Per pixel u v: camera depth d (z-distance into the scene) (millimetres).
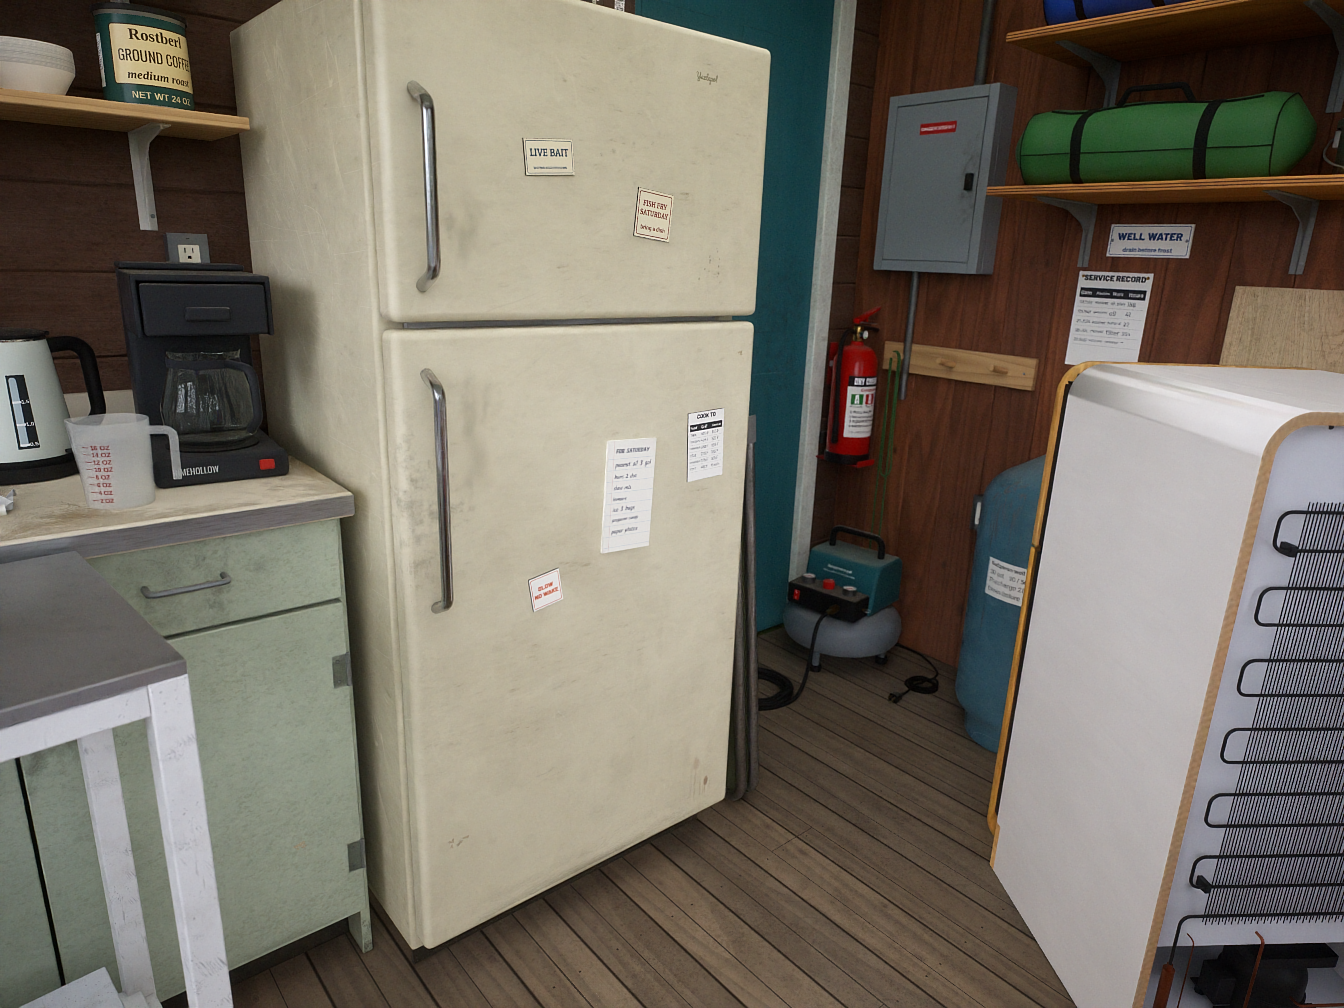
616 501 1485
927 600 2851
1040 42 2001
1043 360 2426
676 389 1521
